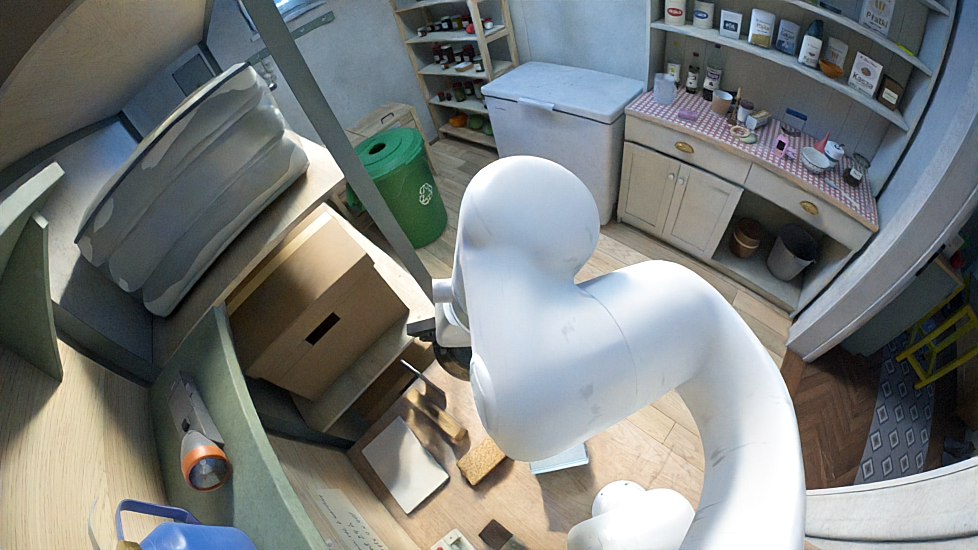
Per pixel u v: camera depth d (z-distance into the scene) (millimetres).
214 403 248
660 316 132
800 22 691
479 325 141
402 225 2073
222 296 378
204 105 293
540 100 1573
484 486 628
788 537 63
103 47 169
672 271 151
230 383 258
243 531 172
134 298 404
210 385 262
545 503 583
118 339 302
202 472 188
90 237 220
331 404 723
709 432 147
